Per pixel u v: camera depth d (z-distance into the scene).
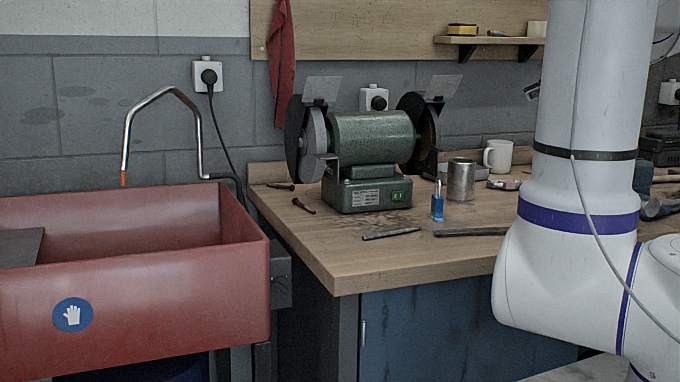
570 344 1.407
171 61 1.587
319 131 1.364
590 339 0.814
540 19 1.939
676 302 0.744
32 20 1.452
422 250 1.229
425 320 1.240
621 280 0.715
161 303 1.160
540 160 0.822
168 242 1.644
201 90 1.582
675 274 0.741
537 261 0.825
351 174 1.469
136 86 1.572
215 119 1.590
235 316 1.222
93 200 1.548
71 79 1.513
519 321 0.864
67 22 1.479
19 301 1.066
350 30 1.722
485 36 1.882
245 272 1.206
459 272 1.189
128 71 1.556
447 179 1.599
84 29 1.496
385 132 1.456
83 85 1.526
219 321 1.212
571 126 0.776
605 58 0.743
